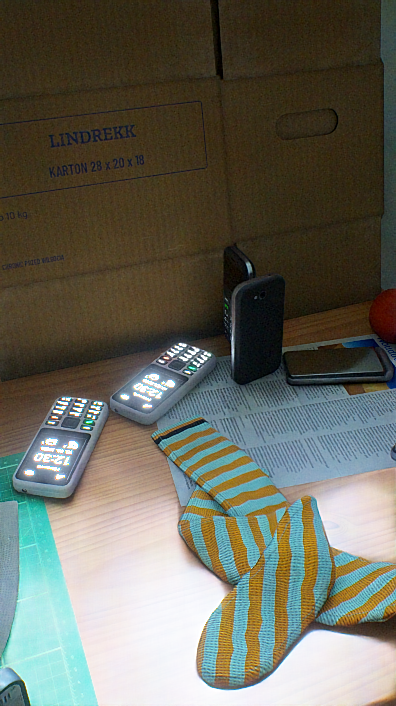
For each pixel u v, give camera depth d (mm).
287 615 521
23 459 651
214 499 611
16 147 702
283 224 827
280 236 830
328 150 819
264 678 494
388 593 526
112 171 741
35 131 703
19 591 552
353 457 673
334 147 821
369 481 648
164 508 624
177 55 726
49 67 689
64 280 760
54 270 752
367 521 609
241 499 607
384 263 1008
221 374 783
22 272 742
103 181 741
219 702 481
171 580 562
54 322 770
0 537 594
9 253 731
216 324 836
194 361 777
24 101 692
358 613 523
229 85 754
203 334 834
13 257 734
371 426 709
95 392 760
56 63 690
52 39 682
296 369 764
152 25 708
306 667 501
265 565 539
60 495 626
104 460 674
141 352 820
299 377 757
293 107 787
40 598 546
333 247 861
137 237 771
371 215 867
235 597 531
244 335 727
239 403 741
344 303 891
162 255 787
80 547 590
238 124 770
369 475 654
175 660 506
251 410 732
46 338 773
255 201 805
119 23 698
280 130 799
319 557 537
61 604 542
